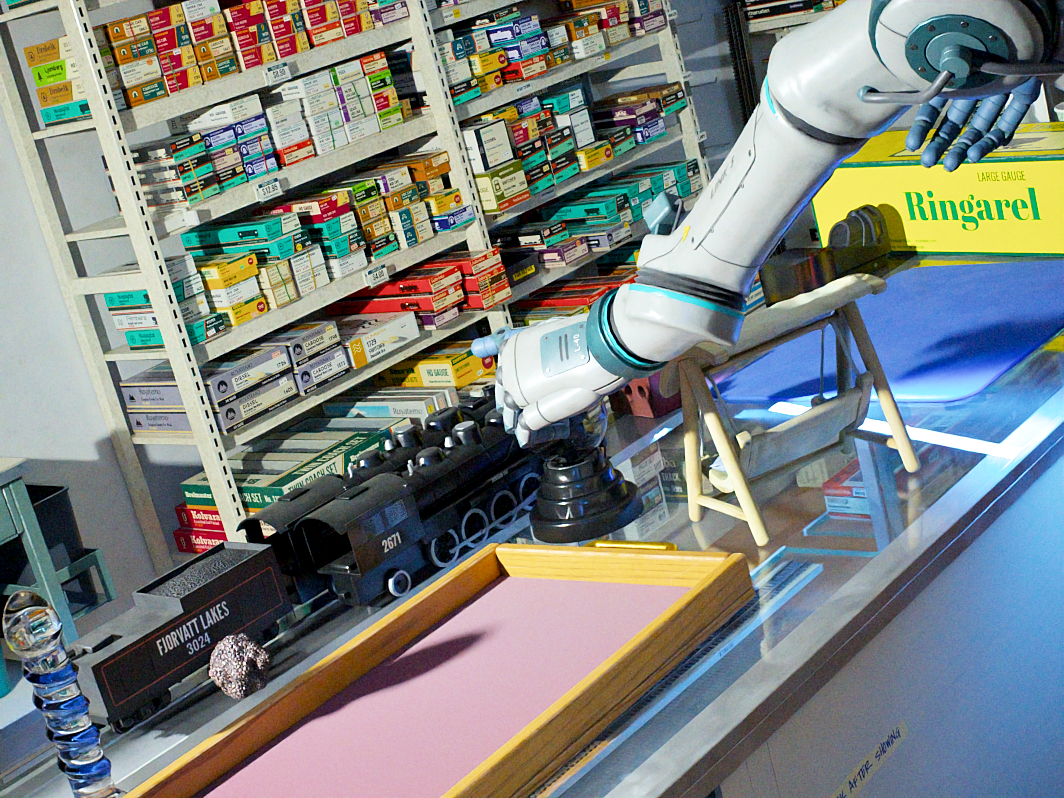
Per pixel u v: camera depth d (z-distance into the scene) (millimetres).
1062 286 1748
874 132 961
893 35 871
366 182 3455
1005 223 1908
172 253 3425
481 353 1340
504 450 1496
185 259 3135
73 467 3249
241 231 3278
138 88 3046
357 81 3430
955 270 1910
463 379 3598
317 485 1444
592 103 4343
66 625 2669
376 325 3443
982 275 1863
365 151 3439
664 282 1142
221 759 1153
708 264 1094
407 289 3513
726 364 1347
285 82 3351
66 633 2668
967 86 884
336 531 1418
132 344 3217
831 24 934
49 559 2649
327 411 3616
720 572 1206
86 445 3271
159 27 3079
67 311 3244
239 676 1273
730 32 4741
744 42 4705
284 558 1434
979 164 1907
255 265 3216
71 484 3245
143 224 3002
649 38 4116
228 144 3192
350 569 1378
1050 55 878
